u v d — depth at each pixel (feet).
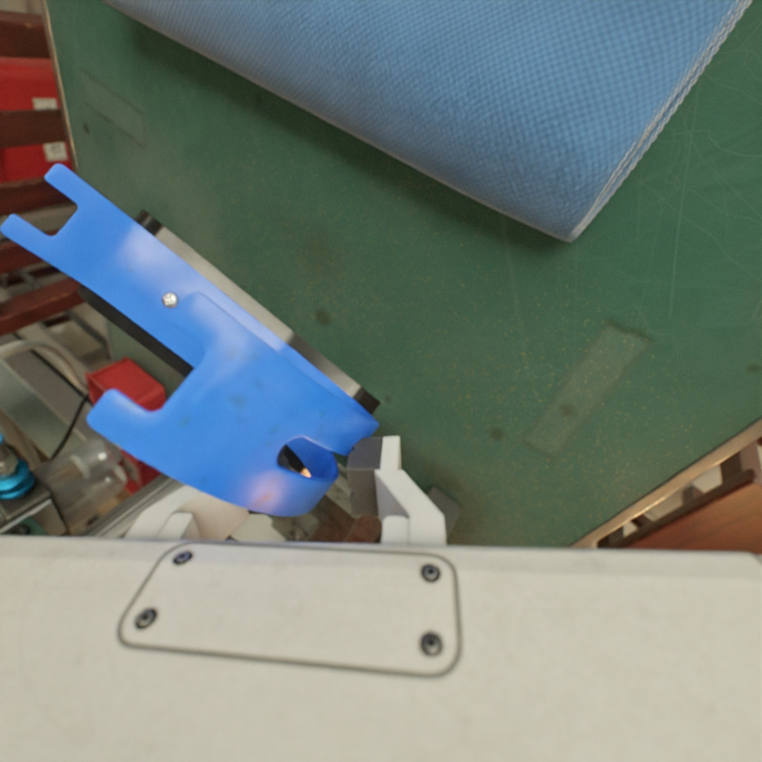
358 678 0.189
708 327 0.641
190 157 1.075
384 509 0.361
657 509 3.475
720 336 0.638
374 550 0.251
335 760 0.164
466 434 1.009
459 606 0.214
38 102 3.824
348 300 1.012
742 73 0.502
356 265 0.949
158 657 0.204
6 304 2.054
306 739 0.171
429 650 0.196
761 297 0.591
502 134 0.575
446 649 0.197
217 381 0.284
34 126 1.701
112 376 1.763
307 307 1.101
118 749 0.172
